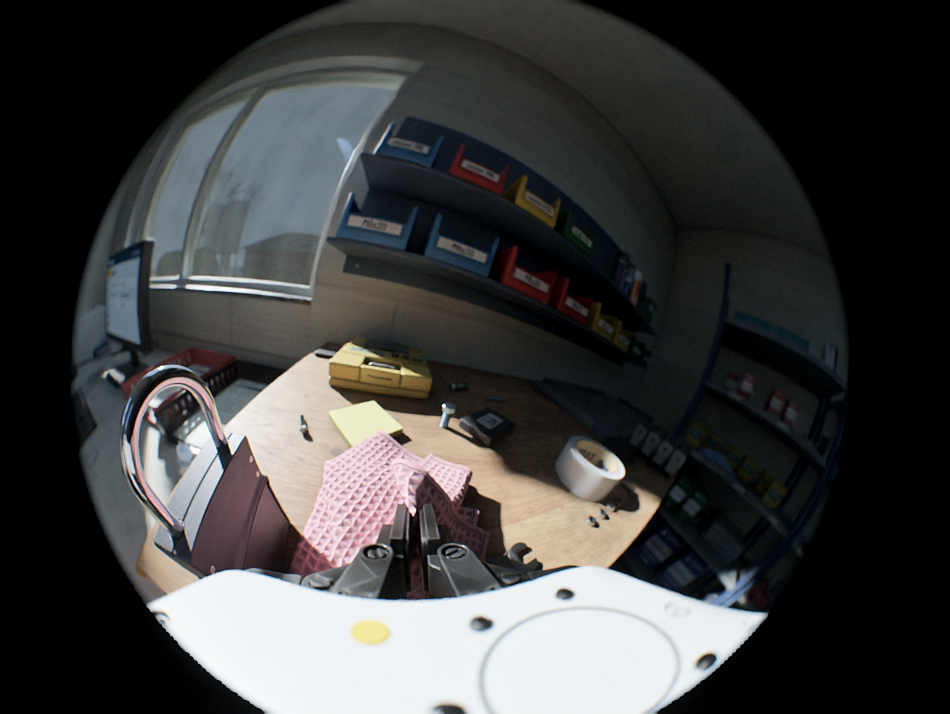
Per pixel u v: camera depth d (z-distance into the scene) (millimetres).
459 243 343
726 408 504
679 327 890
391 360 370
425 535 58
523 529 149
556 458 283
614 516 168
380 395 321
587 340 781
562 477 229
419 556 71
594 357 863
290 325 435
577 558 116
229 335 355
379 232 292
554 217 369
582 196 511
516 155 398
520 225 417
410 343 577
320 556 66
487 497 184
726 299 358
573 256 471
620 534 139
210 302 283
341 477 126
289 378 260
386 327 537
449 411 275
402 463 109
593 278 555
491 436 275
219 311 311
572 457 225
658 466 305
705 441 539
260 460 117
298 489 116
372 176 288
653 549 502
